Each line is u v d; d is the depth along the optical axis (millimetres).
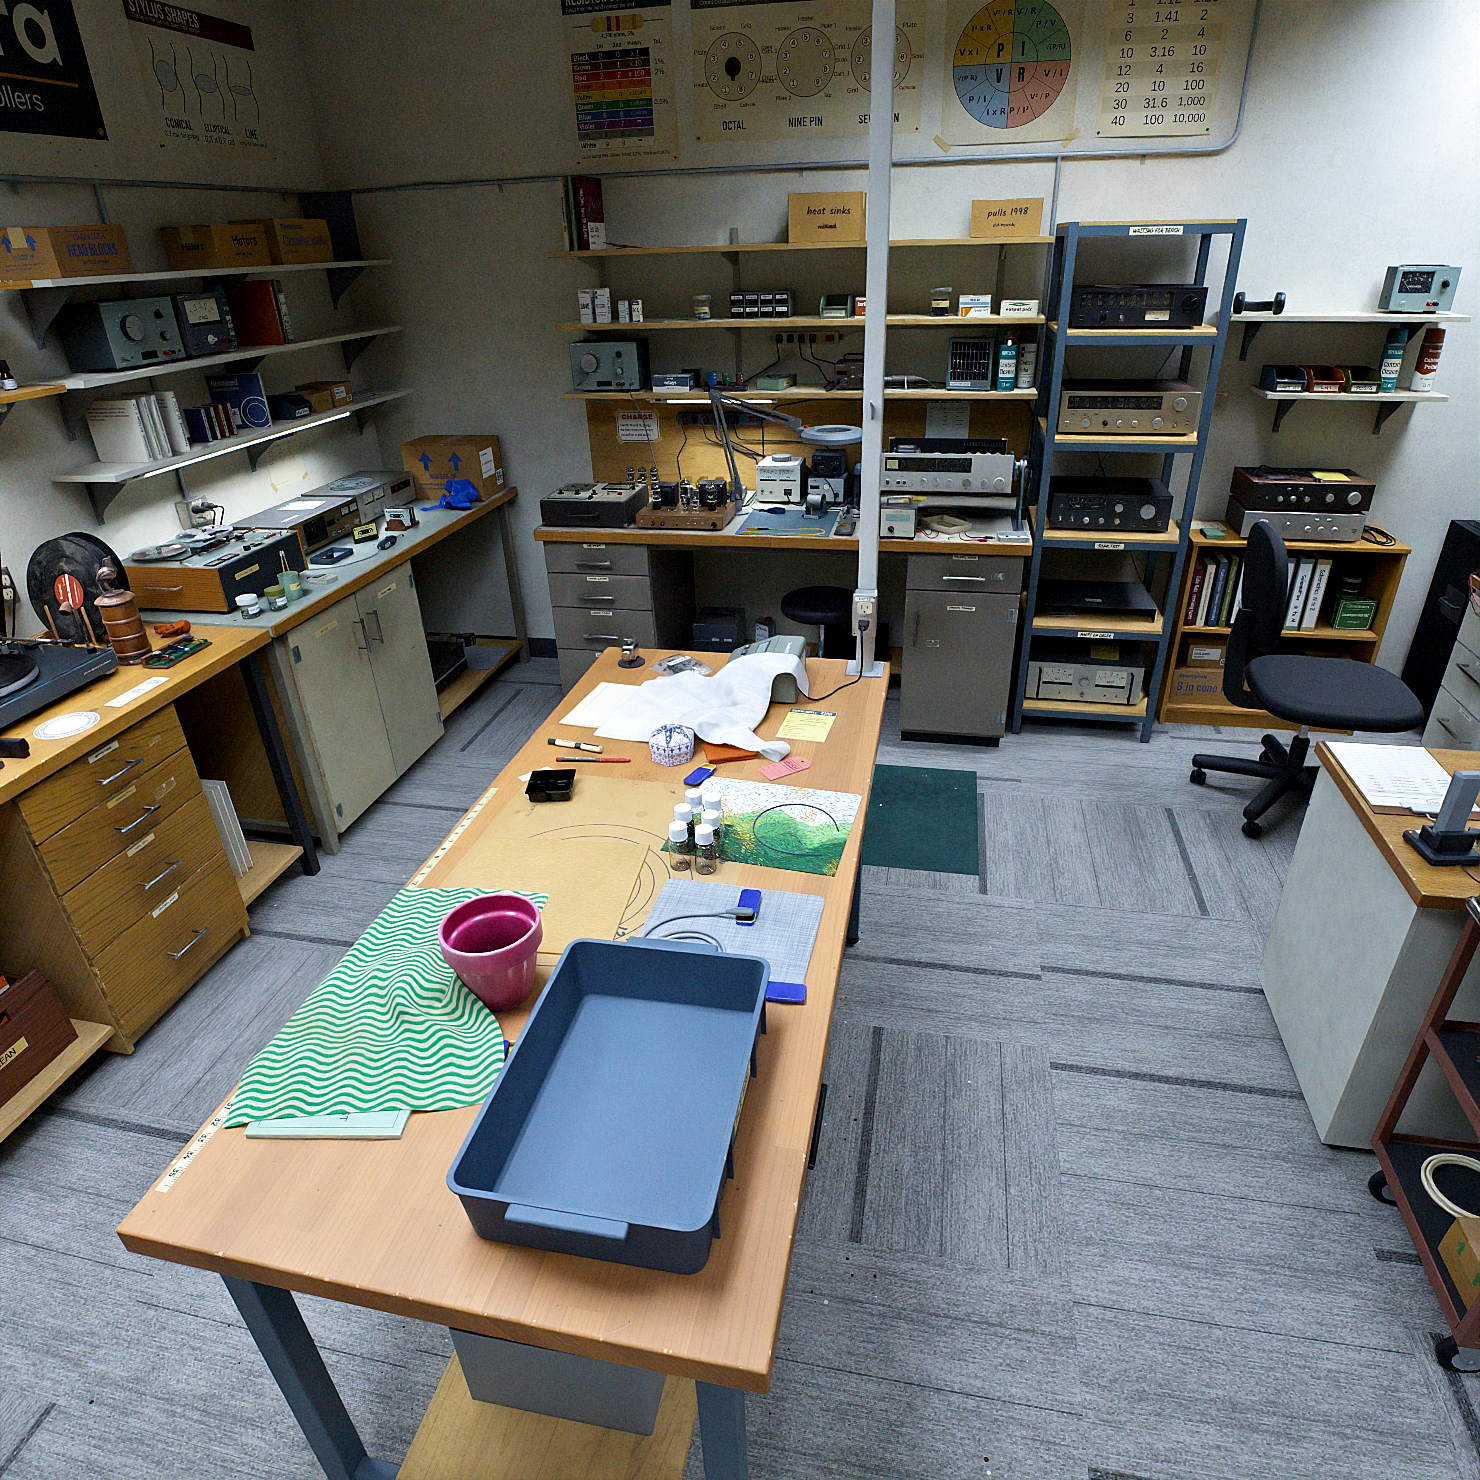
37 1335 1757
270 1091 1195
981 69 3187
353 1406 1642
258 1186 1081
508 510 4284
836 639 4006
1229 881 2906
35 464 2665
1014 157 3275
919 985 2551
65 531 2778
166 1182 1088
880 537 3335
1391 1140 1891
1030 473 3374
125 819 2295
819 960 1401
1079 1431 1572
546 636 4622
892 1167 2050
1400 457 3480
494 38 3446
